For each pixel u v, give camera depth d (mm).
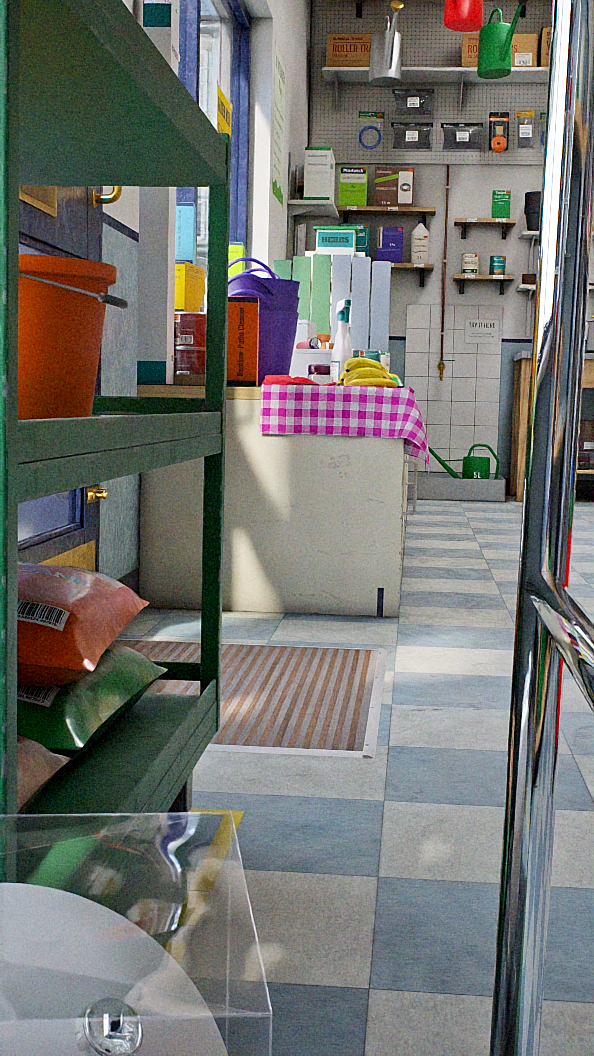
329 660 2824
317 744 2128
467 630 3268
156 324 3442
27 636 1325
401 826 1742
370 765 2031
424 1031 1175
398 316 8204
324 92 8098
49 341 1434
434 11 7995
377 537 3425
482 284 8140
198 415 1502
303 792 1883
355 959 1323
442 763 2052
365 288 6066
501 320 8142
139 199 3414
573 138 597
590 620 478
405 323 8204
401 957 1330
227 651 2893
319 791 1889
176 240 3654
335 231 6495
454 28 6514
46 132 1348
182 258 3659
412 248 7992
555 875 1574
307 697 2464
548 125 605
